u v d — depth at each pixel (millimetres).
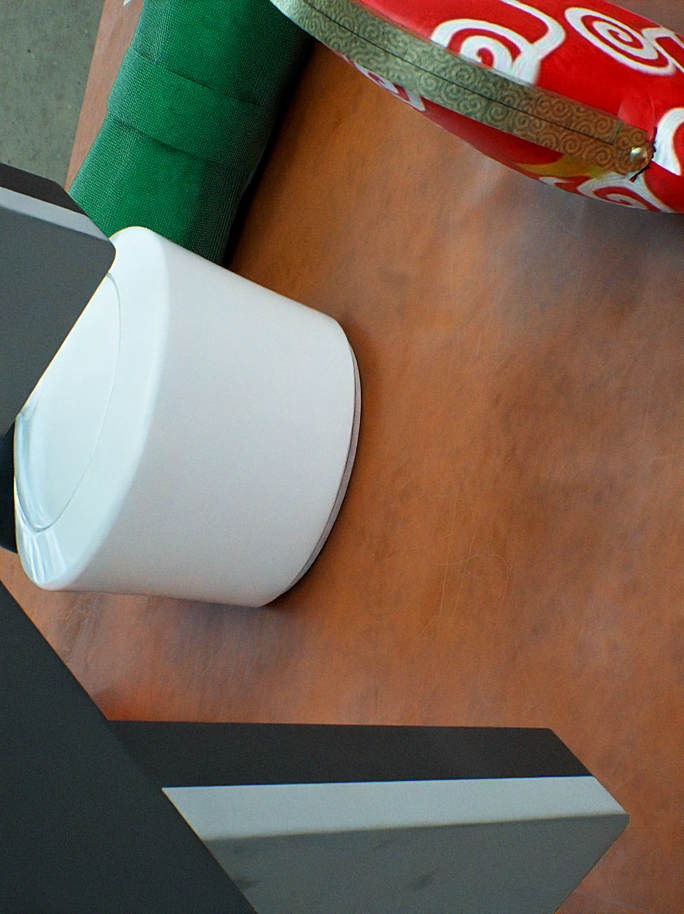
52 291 151
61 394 540
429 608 498
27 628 71
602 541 439
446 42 393
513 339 494
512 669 458
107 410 527
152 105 638
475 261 521
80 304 154
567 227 484
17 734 66
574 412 461
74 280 152
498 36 397
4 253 145
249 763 98
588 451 452
